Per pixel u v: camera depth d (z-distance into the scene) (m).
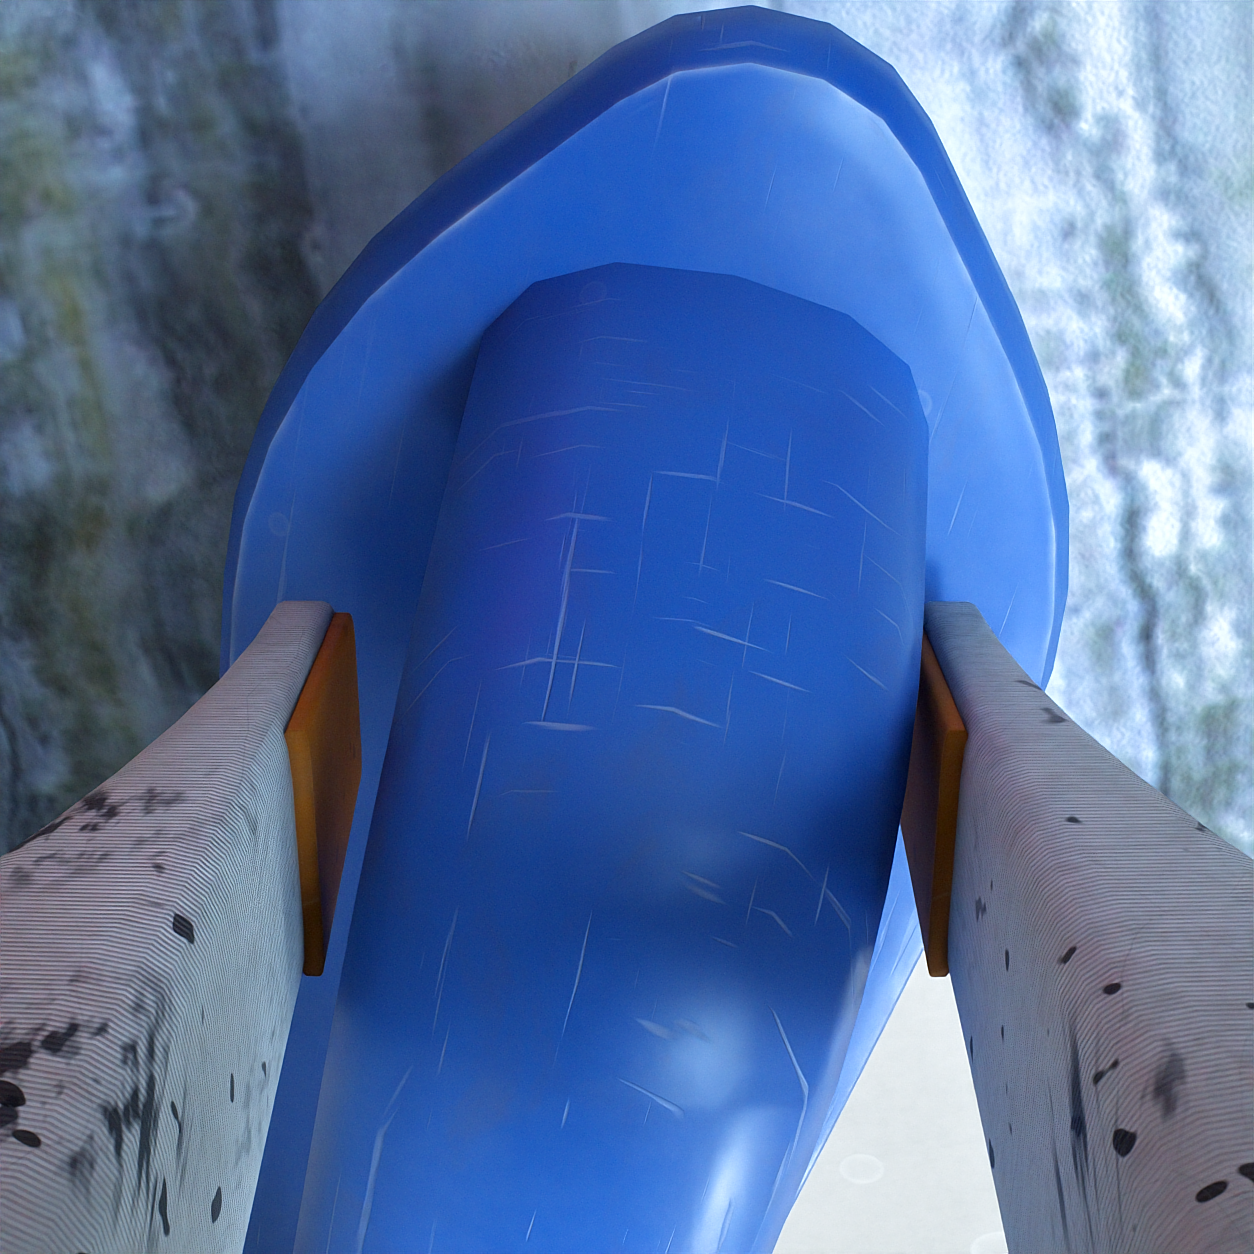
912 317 0.119
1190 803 0.184
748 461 0.110
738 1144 0.106
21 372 0.168
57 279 0.163
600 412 0.111
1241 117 0.149
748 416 0.112
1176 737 0.180
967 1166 0.212
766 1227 0.112
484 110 0.153
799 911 0.103
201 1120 0.084
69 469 0.172
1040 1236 0.085
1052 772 0.100
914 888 0.118
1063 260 0.157
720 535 0.106
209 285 0.163
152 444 0.171
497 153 0.120
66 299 0.164
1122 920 0.084
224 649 0.138
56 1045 0.075
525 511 0.107
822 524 0.109
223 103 0.154
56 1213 0.066
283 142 0.156
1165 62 0.148
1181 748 0.180
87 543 0.176
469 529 0.108
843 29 0.148
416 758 0.104
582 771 0.102
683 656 0.103
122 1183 0.071
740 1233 0.110
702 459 0.109
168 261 0.162
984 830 0.101
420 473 0.127
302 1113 0.158
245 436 0.170
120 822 0.094
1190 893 0.087
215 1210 0.086
